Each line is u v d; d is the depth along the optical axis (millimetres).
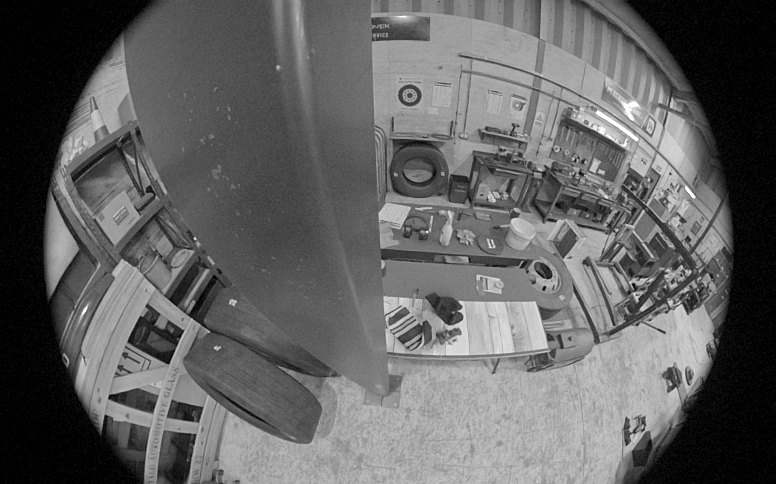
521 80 1905
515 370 1407
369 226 132
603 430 620
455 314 1011
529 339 891
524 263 1358
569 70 1448
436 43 1790
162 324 877
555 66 1511
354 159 82
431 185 3274
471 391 1335
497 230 1473
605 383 994
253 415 1016
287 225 64
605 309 1654
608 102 1463
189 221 69
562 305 1529
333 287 91
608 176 2450
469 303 1100
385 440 1076
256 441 917
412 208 1681
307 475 784
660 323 1108
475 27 1470
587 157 2389
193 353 645
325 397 1325
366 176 109
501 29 1379
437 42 1775
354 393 1369
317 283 90
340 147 63
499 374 1408
